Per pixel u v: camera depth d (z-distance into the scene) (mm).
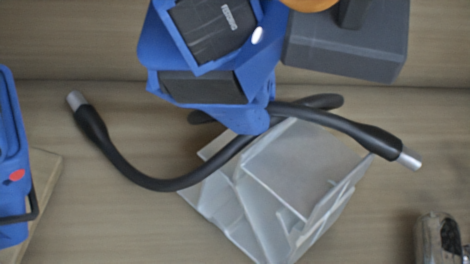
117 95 423
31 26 382
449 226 371
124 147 398
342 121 316
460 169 438
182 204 380
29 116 400
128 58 415
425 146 445
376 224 397
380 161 429
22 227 291
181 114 423
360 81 466
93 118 391
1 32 382
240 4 206
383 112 458
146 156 397
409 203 412
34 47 395
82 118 393
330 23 190
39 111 403
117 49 407
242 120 283
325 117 316
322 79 458
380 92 471
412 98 473
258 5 209
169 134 411
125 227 364
